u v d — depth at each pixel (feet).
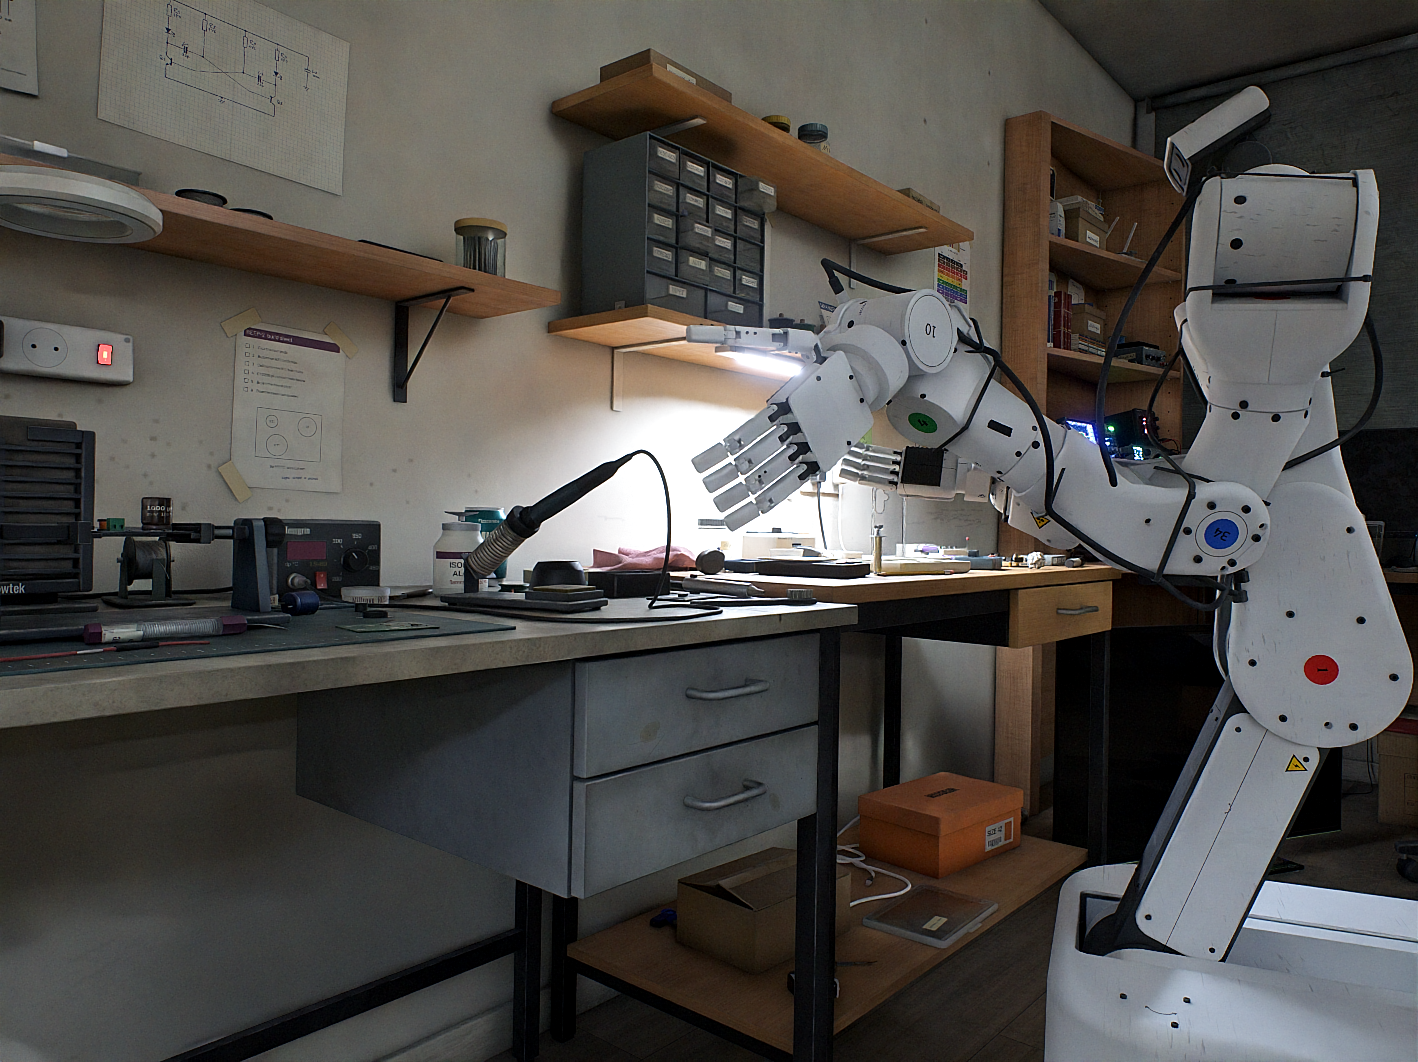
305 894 4.352
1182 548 3.059
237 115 4.080
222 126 4.035
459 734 3.303
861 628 4.411
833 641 3.942
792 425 2.757
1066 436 3.131
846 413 2.854
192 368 3.964
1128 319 11.349
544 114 5.322
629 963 5.006
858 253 7.729
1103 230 10.373
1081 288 11.173
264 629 2.675
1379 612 3.186
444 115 4.845
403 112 4.673
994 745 9.734
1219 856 3.508
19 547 2.907
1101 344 10.316
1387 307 10.882
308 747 3.939
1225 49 11.288
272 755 4.232
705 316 5.461
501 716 3.162
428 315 4.790
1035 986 5.978
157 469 3.869
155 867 3.882
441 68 4.828
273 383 4.211
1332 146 11.251
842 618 3.869
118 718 3.775
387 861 4.657
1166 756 7.900
